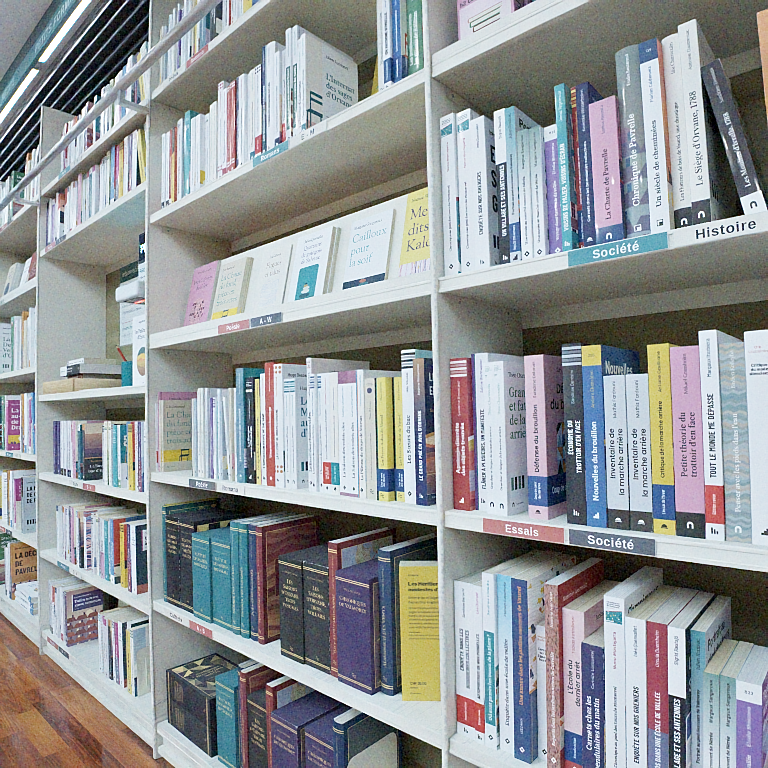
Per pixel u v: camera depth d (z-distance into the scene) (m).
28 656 1.953
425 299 0.857
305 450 1.058
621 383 0.642
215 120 1.242
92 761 1.347
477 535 0.848
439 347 0.796
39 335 2.012
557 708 0.689
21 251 2.716
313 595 1.005
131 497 1.465
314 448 0.998
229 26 1.184
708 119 0.604
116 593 1.528
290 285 1.152
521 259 0.732
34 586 2.252
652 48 0.621
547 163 0.723
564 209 0.692
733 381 0.568
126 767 1.325
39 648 1.960
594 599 0.724
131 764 1.337
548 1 0.688
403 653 0.883
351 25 1.171
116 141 1.646
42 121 2.038
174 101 1.443
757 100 0.739
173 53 1.390
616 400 0.646
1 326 2.474
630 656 0.630
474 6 0.808
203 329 1.227
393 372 0.974
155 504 1.396
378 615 0.918
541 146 0.721
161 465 1.388
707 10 0.669
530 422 0.725
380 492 0.889
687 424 0.595
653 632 0.615
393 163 1.108
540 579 0.744
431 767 1.093
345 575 0.942
